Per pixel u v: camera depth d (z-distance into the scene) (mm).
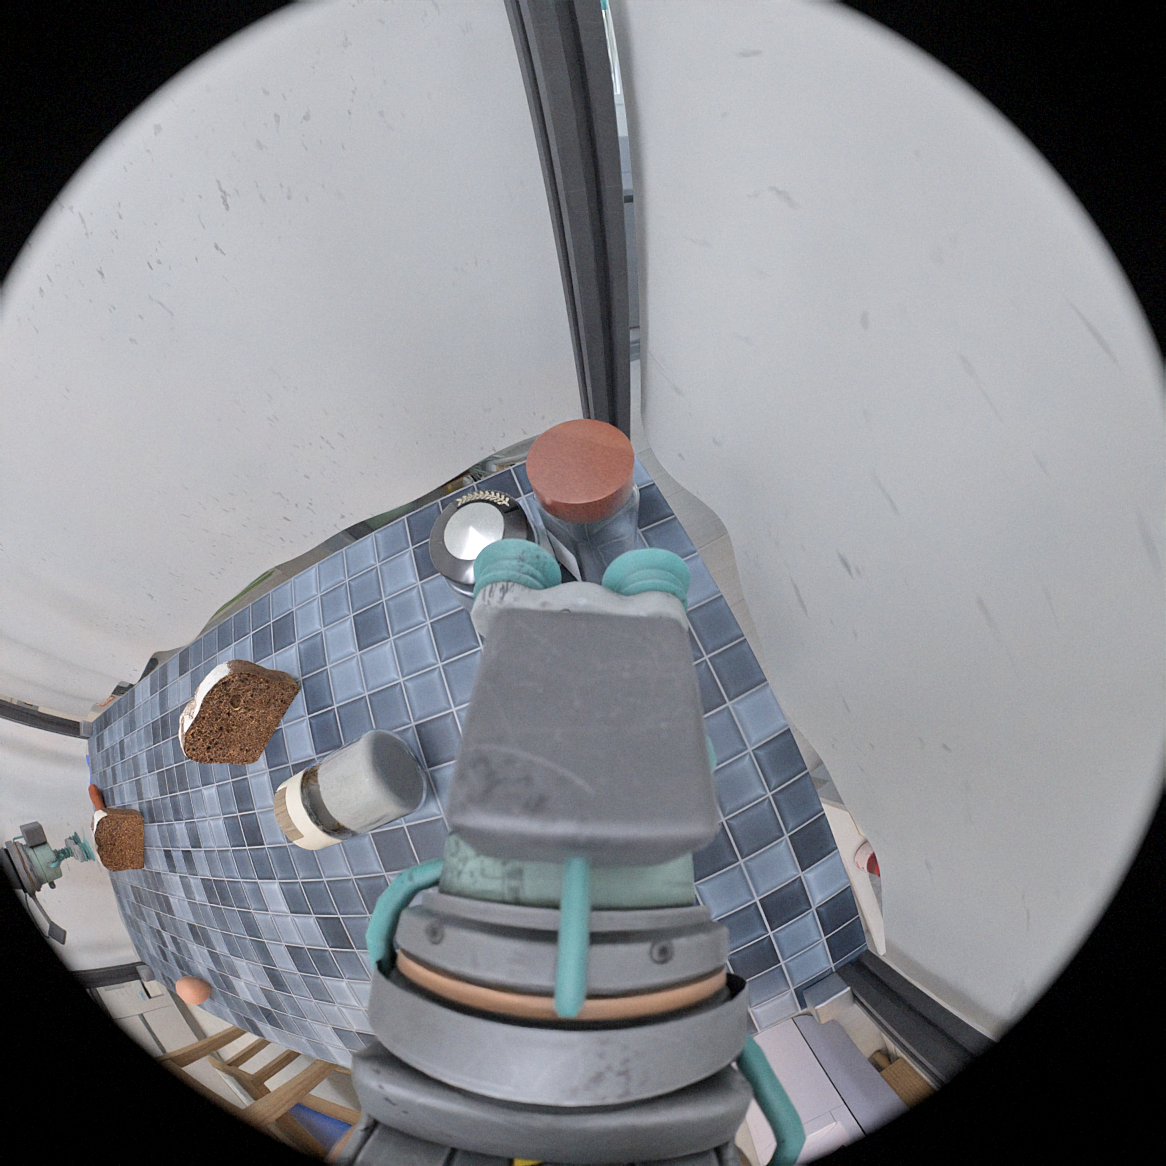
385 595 284
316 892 195
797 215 75
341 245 123
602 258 154
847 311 83
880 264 59
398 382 216
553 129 82
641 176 115
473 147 103
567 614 58
